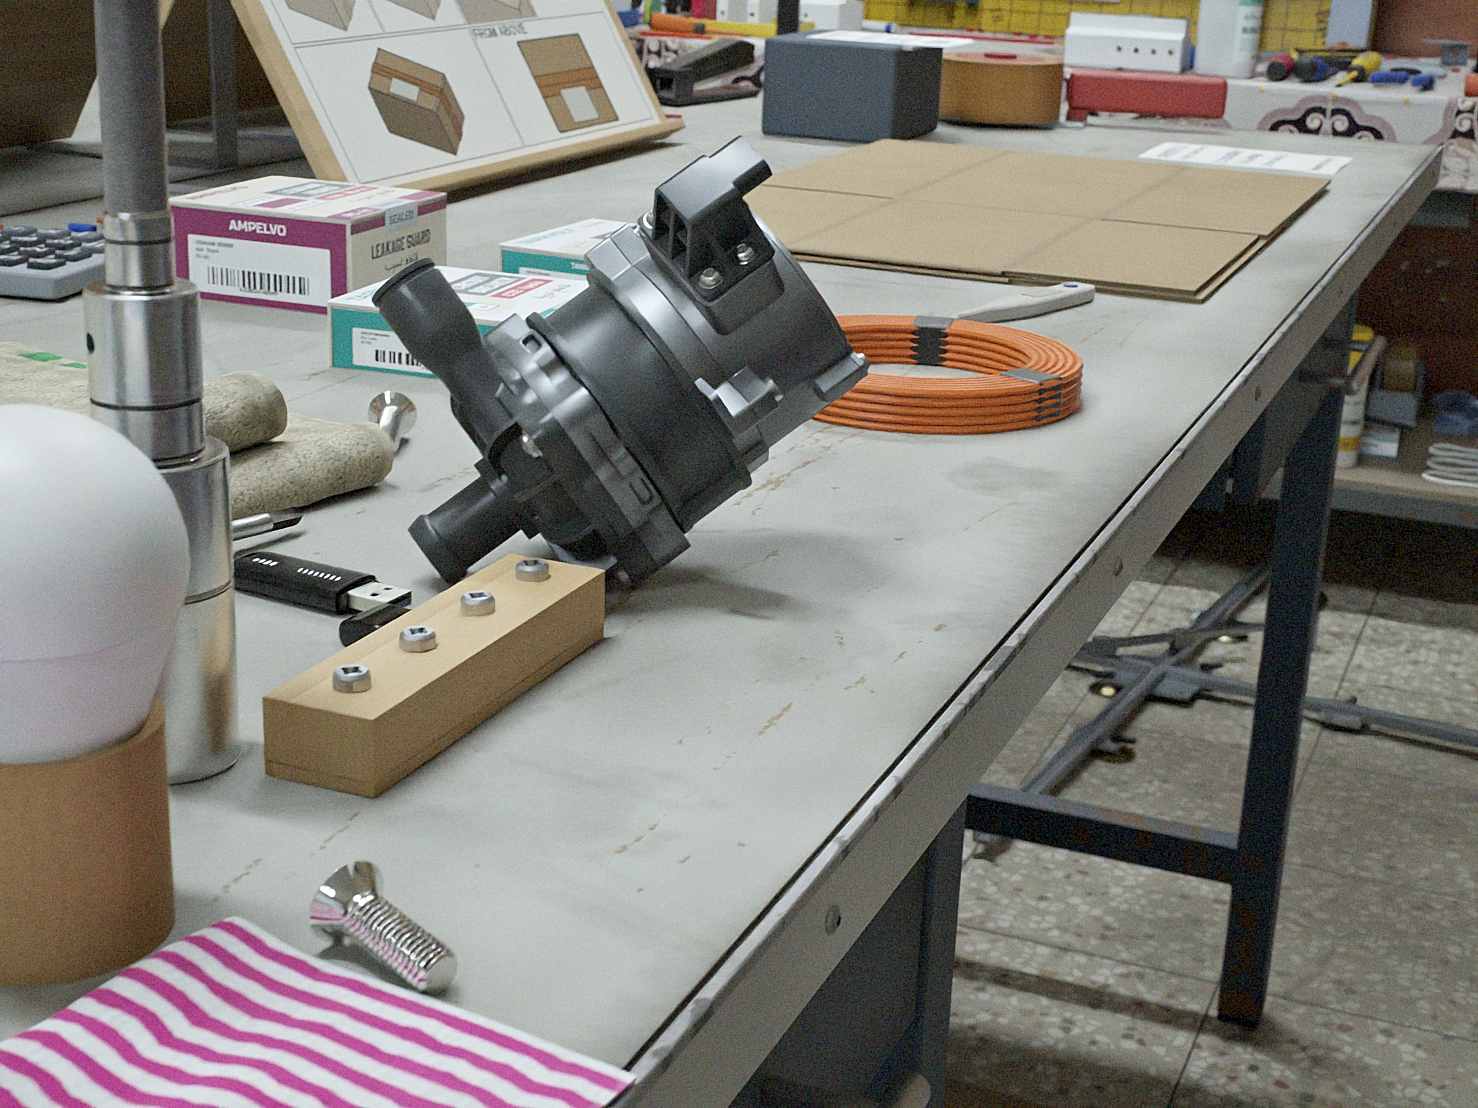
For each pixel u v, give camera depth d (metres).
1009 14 3.520
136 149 0.452
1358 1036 1.977
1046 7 3.496
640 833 0.474
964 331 0.912
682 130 1.669
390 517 0.688
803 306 0.603
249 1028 0.386
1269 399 1.009
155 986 0.390
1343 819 2.431
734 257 0.588
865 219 1.246
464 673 0.517
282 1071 0.369
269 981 0.401
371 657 0.516
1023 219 1.268
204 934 0.409
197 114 1.605
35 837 0.392
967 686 0.568
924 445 0.798
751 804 0.491
